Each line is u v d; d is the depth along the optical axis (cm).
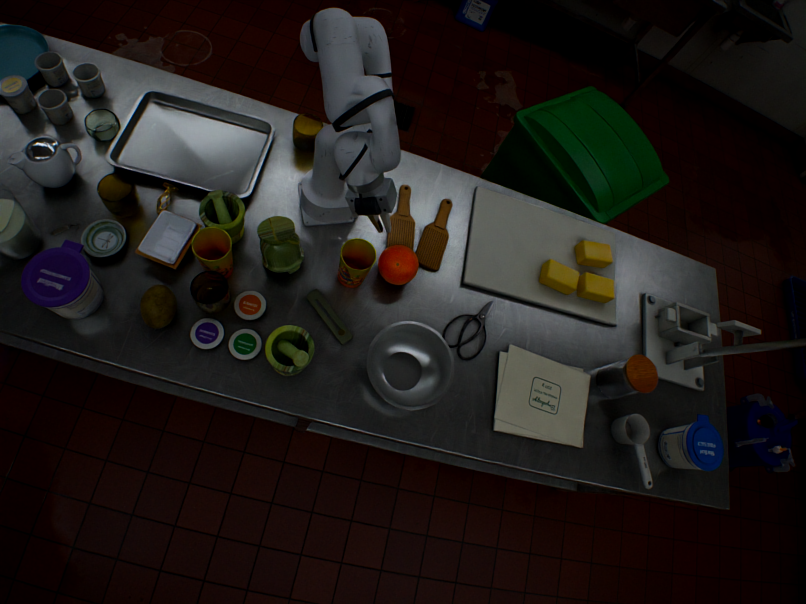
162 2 231.9
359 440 159.8
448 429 103.0
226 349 96.1
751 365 252.9
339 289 108.2
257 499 161.0
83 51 112.5
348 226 115.0
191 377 92.0
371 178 84.6
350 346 103.9
